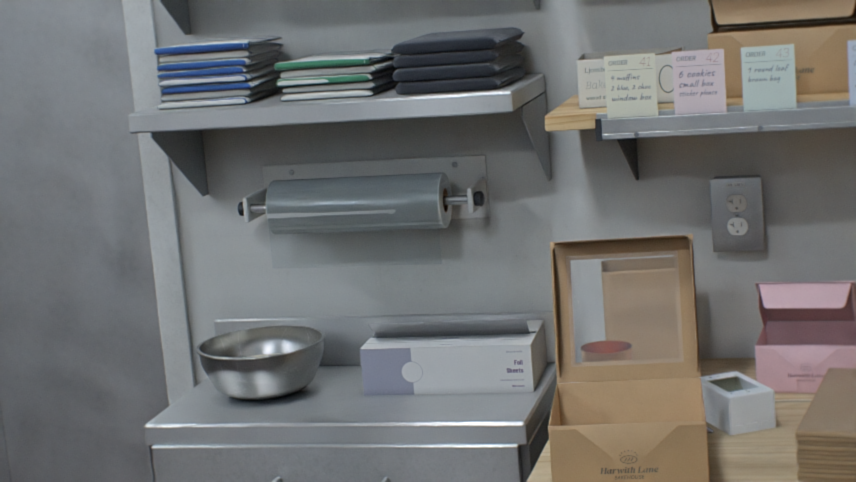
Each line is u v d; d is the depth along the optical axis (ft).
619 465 6.751
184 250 9.559
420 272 9.227
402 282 9.266
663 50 8.397
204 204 9.468
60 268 10.022
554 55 8.789
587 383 7.385
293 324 9.356
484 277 9.140
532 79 8.487
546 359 8.984
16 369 10.242
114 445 10.180
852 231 8.590
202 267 9.553
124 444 10.161
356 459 8.177
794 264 8.700
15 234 10.050
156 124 8.377
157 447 8.441
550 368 8.904
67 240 9.971
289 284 9.439
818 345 8.475
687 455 6.700
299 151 9.259
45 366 10.186
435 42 8.062
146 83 9.355
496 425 7.985
